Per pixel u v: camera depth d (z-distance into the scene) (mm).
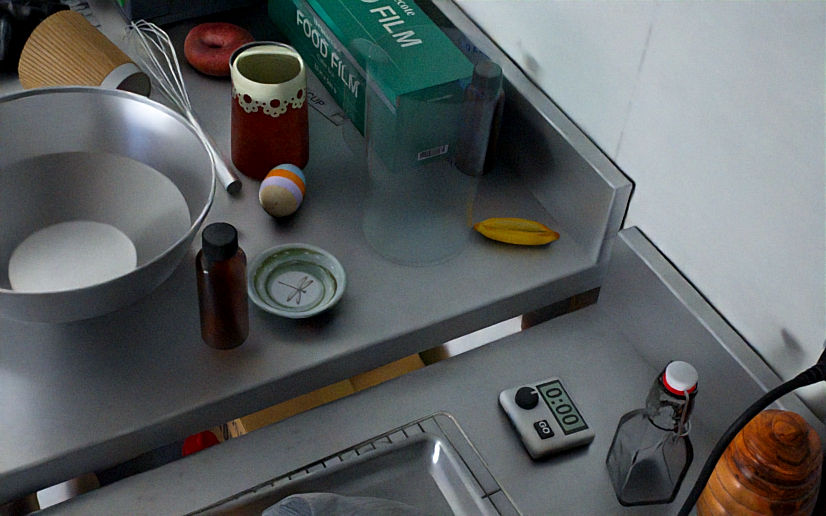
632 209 1064
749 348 959
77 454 908
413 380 1034
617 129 1048
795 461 818
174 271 1056
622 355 1076
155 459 1709
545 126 1116
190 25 1358
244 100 1097
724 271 967
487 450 983
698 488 788
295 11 1300
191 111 1194
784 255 894
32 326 993
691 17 912
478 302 1057
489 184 1184
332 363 998
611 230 1080
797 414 828
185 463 949
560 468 975
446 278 1077
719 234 959
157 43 1325
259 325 1015
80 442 908
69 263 1048
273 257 1055
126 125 1084
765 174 887
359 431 987
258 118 1104
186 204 1053
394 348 1031
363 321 1028
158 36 1242
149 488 928
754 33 853
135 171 1091
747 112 885
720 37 888
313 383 1004
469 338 1484
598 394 1039
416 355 1545
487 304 1059
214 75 1280
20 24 1264
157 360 976
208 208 962
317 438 978
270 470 950
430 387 1029
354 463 913
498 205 1160
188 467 946
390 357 1037
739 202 924
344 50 1202
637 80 1000
